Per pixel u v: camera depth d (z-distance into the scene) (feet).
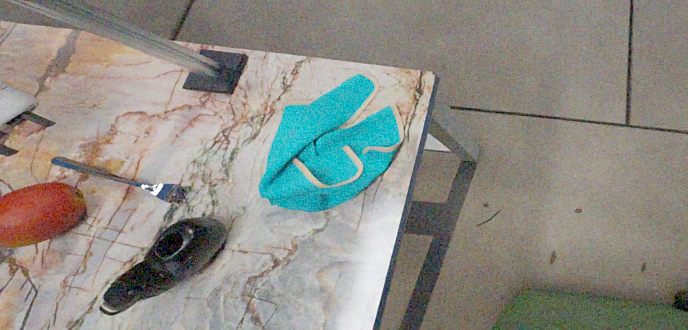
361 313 1.911
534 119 4.849
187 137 2.118
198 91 2.193
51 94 2.155
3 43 2.225
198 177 2.061
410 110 2.219
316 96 2.216
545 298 3.584
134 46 1.813
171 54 1.921
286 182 1.992
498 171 4.626
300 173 1.996
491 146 4.712
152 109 2.153
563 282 4.308
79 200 1.929
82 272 1.922
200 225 1.826
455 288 4.235
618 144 4.808
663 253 4.457
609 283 4.332
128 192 2.028
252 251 1.969
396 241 2.034
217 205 2.025
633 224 4.531
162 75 2.211
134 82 2.193
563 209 4.536
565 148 4.755
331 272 1.956
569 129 4.830
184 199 2.027
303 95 2.214
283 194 1.956
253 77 2.231
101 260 1.938
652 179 4.701
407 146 2.156
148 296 1.752
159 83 2.197
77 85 2.175
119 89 2.178
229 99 2.188
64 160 2.048
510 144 4.732
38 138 2.088
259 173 2.078
